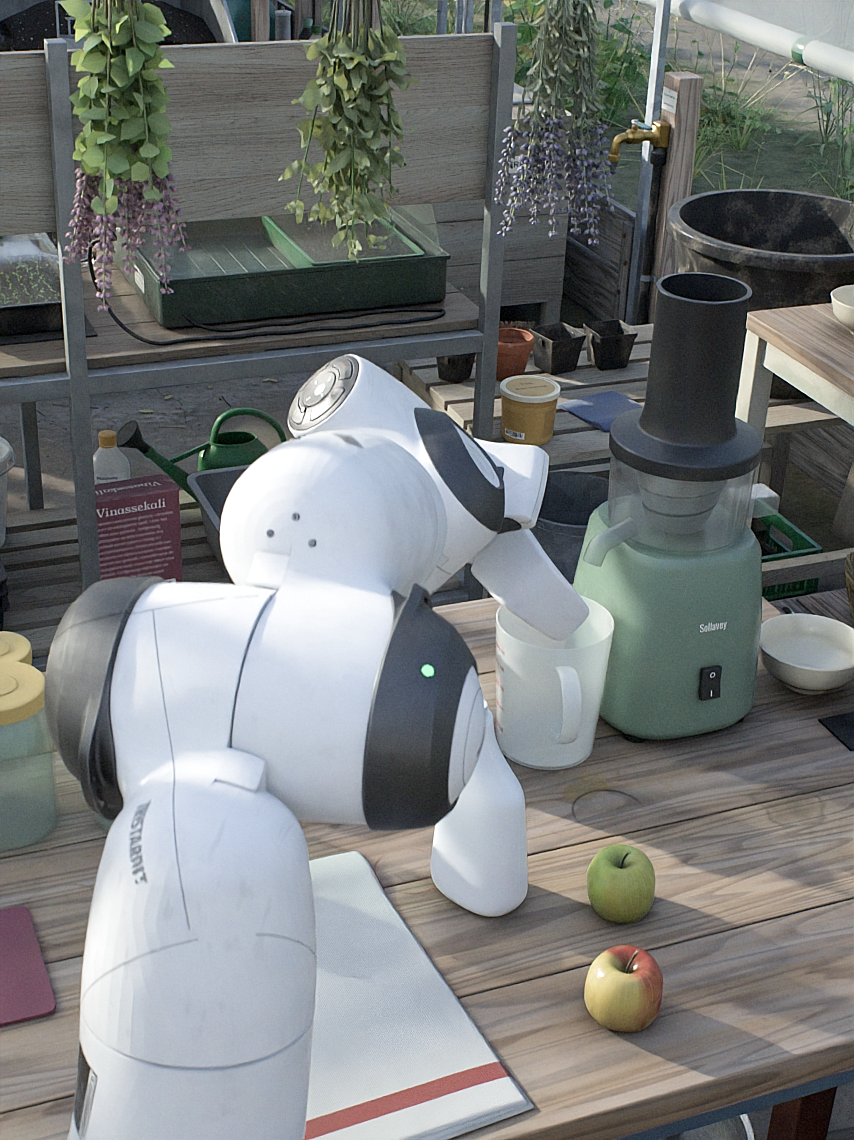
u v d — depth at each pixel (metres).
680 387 1.589
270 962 0.746
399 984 1.382
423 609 0.825
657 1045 1.341
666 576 1.631
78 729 0.798
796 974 1.420
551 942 1.444
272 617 0.805
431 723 0.777
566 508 3.794
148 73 1.112
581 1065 1.318
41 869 1.504
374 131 1.190
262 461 0.866
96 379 2.790
